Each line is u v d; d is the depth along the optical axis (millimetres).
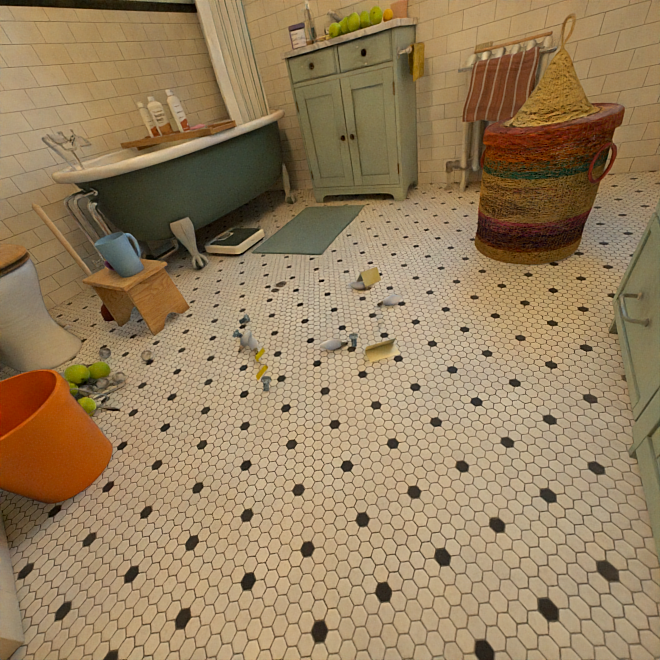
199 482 818
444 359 985
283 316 1321
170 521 755
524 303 1114
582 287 1124
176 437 942
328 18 1941
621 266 1175
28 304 1235
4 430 855
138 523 766
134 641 602
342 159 2092
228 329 1323
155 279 1349
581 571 562
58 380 792
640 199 1531
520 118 1117
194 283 1718
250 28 2162
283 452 840
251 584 631
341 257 1632
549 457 711
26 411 882
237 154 1851
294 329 1240
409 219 1847
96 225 1929
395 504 694
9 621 631
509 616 535
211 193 1767
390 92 1740
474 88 1629
